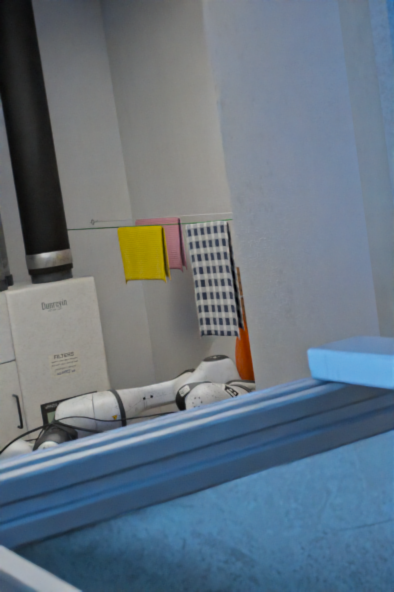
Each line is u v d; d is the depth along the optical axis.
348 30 1.623
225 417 0.524
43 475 0.476
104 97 4.086
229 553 0.560
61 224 3.663
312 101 1.773
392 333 1.658
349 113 1.700
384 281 1.652
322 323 1.854
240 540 0.563
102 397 2.926
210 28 1.986
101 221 3.985
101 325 4.097
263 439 0.542
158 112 3.846
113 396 2.929
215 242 3.085
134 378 4.170
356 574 0.601
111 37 4.042
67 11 4.006
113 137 4.107
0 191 3.893
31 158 3.606
